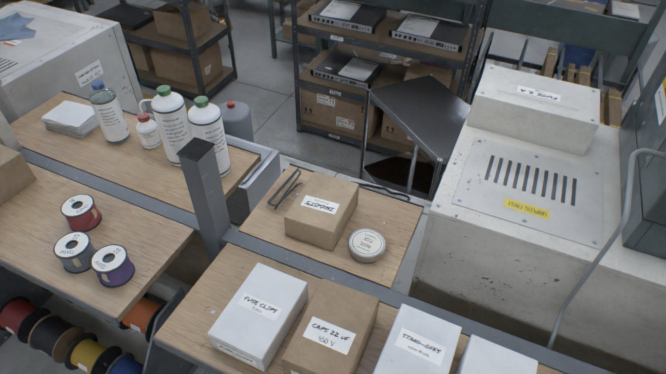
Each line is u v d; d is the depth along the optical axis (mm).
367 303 885
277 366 880
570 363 897
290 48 4682
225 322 881
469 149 1141
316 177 1175
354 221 1159
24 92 1480
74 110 1413
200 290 1001
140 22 3786
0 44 1604
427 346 838
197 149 940
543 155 1128
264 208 1185
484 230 959
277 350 902
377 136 3472
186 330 930
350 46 4344
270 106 3907
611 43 2935
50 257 1054
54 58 1543
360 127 3412
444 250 1052
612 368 1076
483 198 1013
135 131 1410
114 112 1289
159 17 3609
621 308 939
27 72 1469
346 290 906
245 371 872
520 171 1082
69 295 977
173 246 1087
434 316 885
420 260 1112
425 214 1806
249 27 5021
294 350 813
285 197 1175
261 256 1072
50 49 1581
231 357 891
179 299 1155
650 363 1010
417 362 816
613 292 920
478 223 961
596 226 959
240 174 1277
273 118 3781
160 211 1170
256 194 1642
